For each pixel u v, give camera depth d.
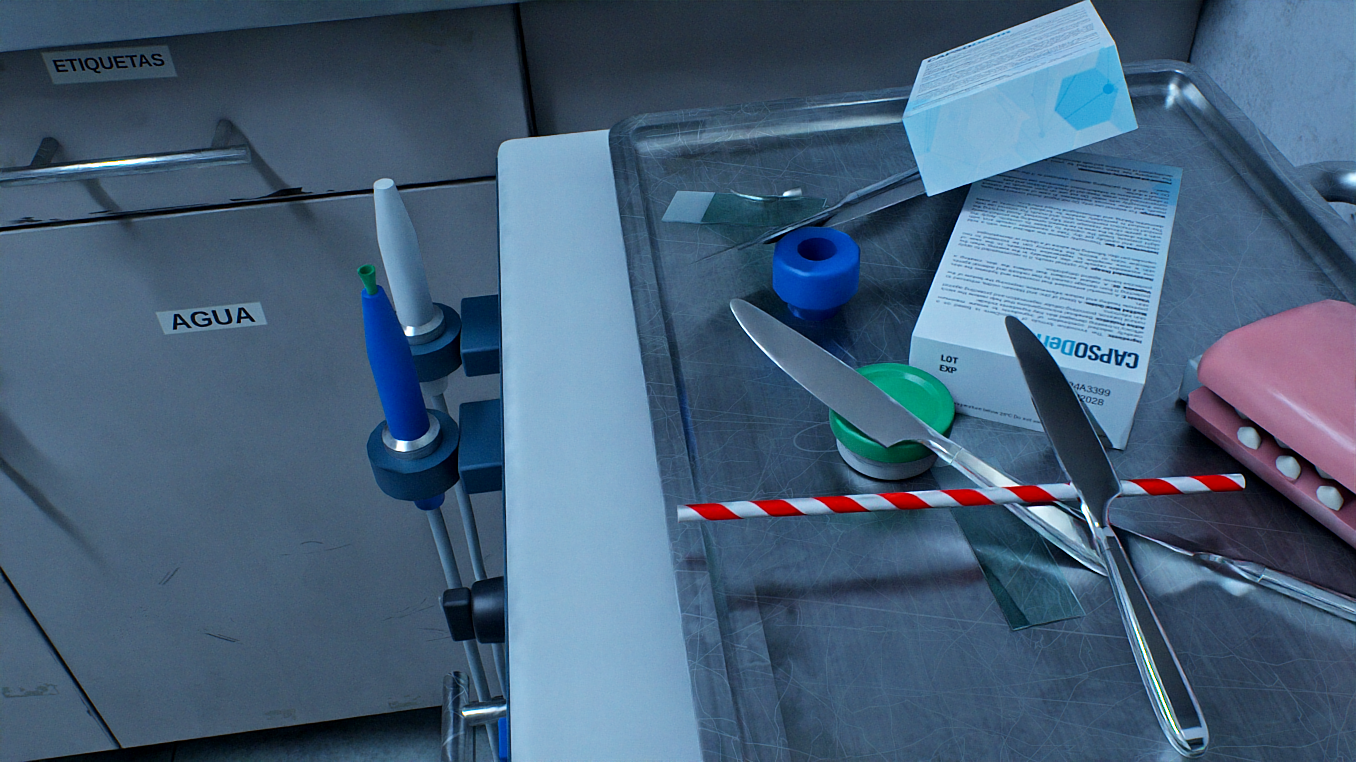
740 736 0.375
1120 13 0.829
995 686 0.386
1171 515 0.435
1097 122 0.479
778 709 0.384
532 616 0.420
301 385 0.934
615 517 0.452
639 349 0.507
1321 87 0.717
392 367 0.504
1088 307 0.469
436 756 1.313
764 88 0.835
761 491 0.453
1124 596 0.389
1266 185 0.577
